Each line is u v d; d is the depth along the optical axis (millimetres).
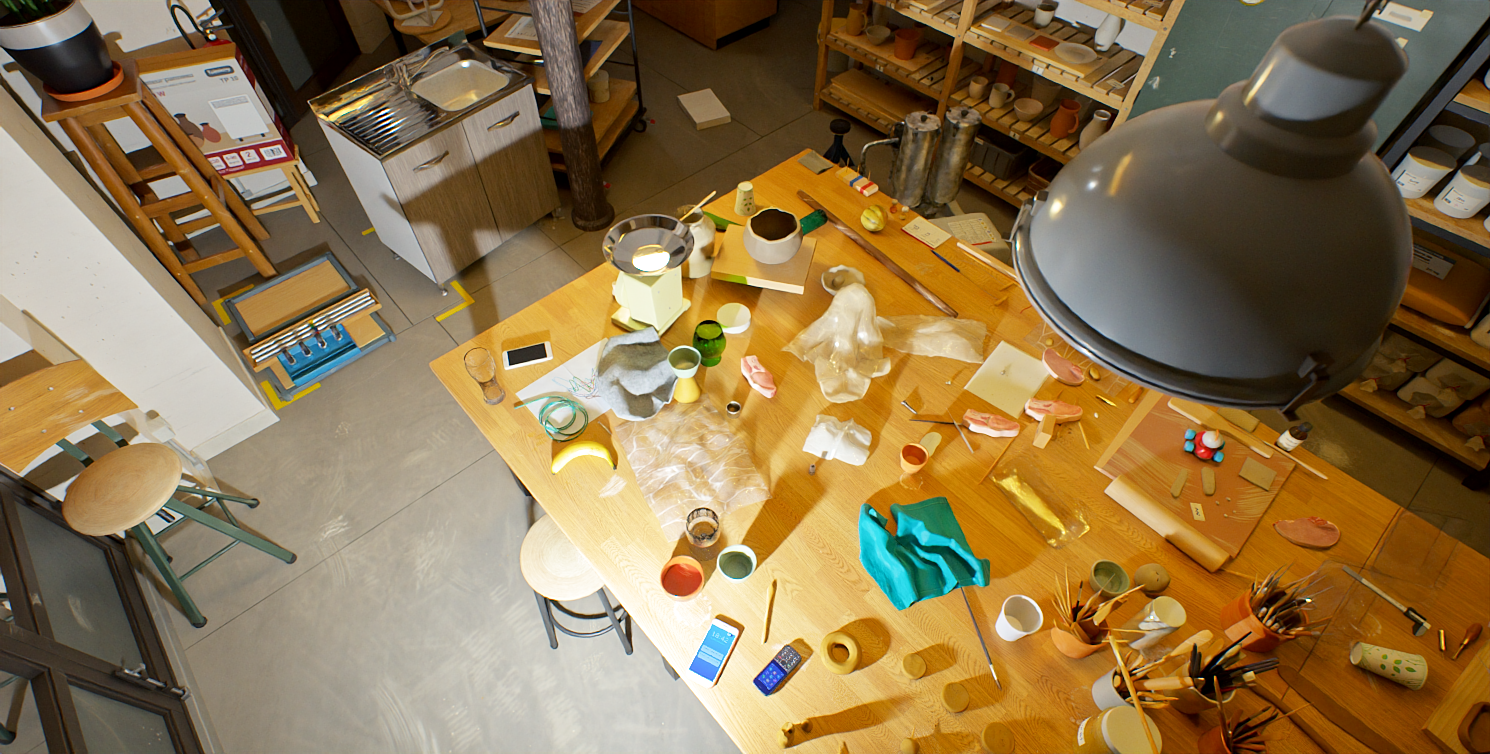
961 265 2477
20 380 2015
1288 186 762
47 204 2087
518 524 2749
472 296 3512
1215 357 812
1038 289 940
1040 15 3372
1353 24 708
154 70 3078
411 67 3248
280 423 3052
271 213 3927
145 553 2689
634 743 2272
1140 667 1523
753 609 1738
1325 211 754
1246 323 782
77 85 2735
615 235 2132
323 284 3535
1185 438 2006
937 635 1695
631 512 1903
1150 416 2054
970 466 1980
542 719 2317
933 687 1622
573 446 1992
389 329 3383
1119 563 1801
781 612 1733
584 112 3307
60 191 2089
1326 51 704
